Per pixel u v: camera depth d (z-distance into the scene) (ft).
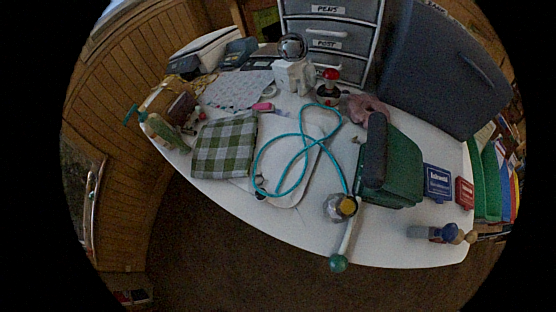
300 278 2.026
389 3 0.515
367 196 0.570
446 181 0.524
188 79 1.665
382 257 0.461
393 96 0.838
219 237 2.573
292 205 0.655
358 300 1.495
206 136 0.892
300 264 2.202
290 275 2.080
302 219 0.615
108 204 0.998
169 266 1.937
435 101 0.621
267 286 1.945
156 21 1.147
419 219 0.509
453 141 0.690
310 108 0.977
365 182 0.412
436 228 0.323
